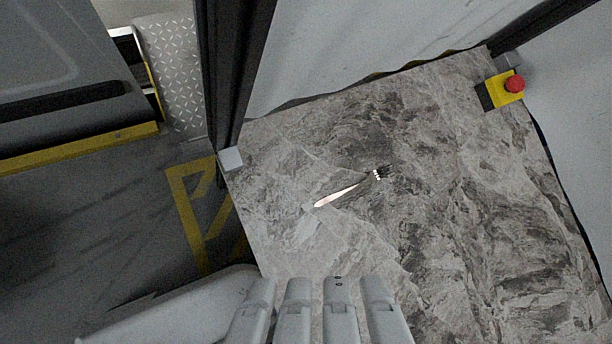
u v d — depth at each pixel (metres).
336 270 0.647
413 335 0.668
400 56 0.669
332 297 0.161
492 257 0.741
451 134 0.759
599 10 0.637
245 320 0.144
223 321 0.954
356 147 0.695
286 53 0.401
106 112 1.332
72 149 1.203
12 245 1.168
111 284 1.226
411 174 0.719
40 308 1.163
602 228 0.777
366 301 0.160
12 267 1.159
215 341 0.942
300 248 0.636
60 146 1.194
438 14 0.522
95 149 1.245
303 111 0.676
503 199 0.770
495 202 0.763
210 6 0.194
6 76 0.903
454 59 0.791
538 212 0.790
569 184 0.801
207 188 1.358
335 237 0.656
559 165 0.812
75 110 1.222
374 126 0.712
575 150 0.769
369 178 0.686
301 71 0.515
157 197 1.307
